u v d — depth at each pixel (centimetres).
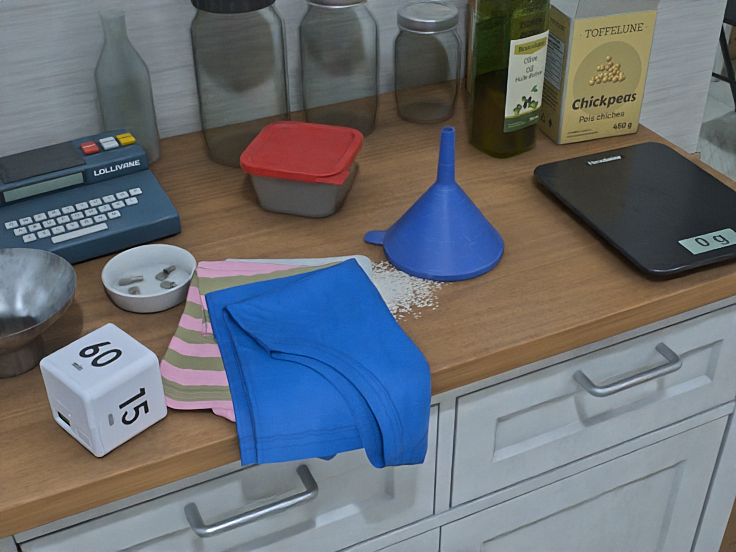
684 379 97.0
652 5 101.2
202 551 79.3
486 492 91.2
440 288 85.1
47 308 77.4
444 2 110.5
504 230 93.1
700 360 96.4
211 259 89.4
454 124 112.9
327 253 90.0
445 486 88.0
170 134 111.4
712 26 139.6
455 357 77.0
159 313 82.5
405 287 85.2
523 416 88.5
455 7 109.0
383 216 95.5
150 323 81.3
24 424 71.1
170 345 76.5
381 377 73.3
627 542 109.8
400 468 83.6
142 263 87.8
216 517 77.8
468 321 81.0
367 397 72.1
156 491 72.3
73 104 104.5
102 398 65.4
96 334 69.9
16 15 97.0
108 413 66.4
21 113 102.5
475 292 84.5
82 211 90.6
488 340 78.8
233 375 73.2
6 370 75.2
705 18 138.2
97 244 88.5
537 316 81.5
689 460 104.7
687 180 97.3
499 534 96.0
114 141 96.3
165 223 91.1
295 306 78.7
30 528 66.2
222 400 71.5
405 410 73.2
